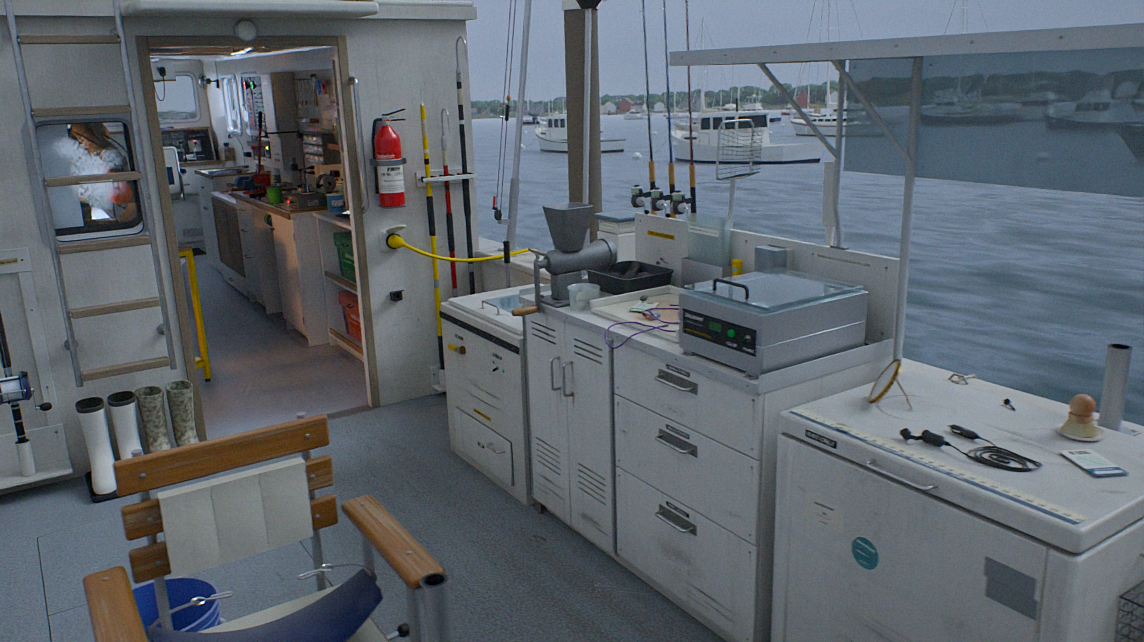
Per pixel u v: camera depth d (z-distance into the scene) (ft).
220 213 25.033
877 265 8.553
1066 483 6.096
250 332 20.660
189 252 16.583
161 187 12.987
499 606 9.642
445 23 14.920
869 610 7.027
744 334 7.774
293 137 23.552
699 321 8.261
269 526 6.380
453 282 15.752
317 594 6.747
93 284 12.797
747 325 7.724
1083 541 5.503
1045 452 6.589
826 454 7.143
